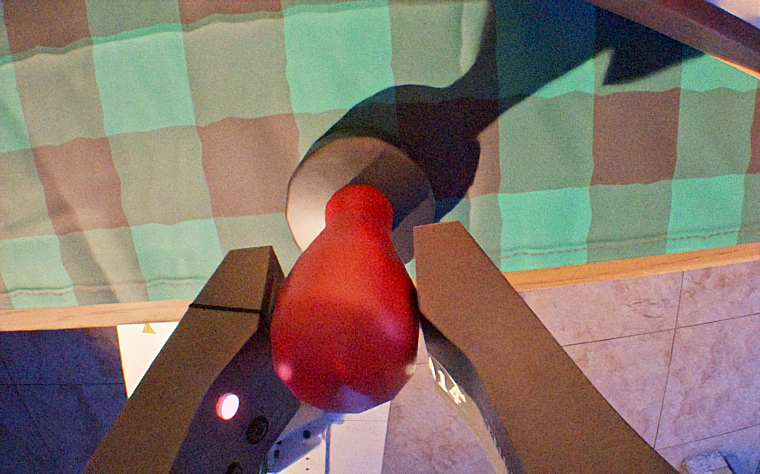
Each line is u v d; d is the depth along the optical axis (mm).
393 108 146
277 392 95
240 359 84
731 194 172
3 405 1141
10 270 144
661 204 169
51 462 1228
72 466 1242
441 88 146
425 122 149
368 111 146
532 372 78
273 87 139
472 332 84
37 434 1188
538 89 150
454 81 146
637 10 122
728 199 173
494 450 85
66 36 124
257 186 148
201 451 75
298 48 137
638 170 164
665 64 153
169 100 135
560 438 69
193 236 151
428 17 139
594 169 162
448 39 142
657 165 164
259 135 143
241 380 85
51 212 140
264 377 90
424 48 142
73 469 1246
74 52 126
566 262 172
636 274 179
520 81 149
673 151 163
